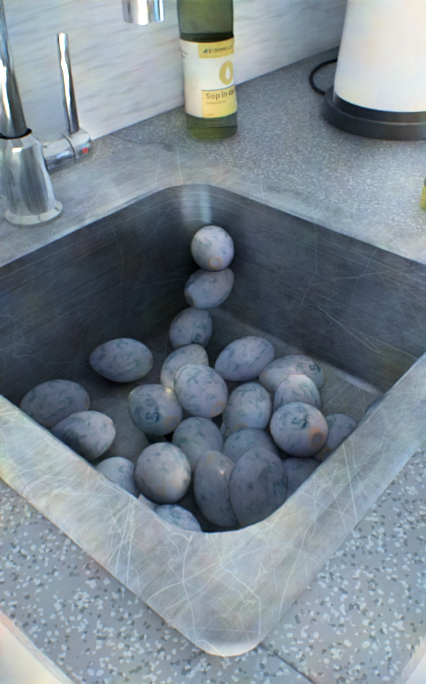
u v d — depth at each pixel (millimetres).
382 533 349
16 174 573
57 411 594
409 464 386
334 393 660
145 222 670
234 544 341
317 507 359
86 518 351
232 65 731
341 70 784
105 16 723
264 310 718
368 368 656
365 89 760
